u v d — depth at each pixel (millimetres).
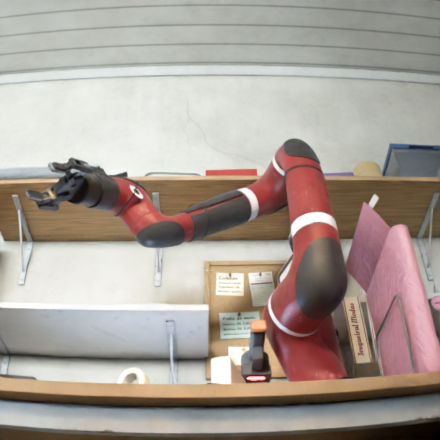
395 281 1148
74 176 1247
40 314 1449
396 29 2386
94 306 1437
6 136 2281
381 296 1244
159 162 2168
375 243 1262
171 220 1367
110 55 2493
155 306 1440
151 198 1764
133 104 2409
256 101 2425
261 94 2460
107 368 1604
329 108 2404
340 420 891
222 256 1877
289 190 1370
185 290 1788
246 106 2401
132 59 2514
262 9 2330
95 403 907
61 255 1873
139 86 2497
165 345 1568
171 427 886
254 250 1894
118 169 2143
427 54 2480
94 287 1791
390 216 1842
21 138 2270
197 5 2313
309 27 2396
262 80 2532
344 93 2482
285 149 1460
